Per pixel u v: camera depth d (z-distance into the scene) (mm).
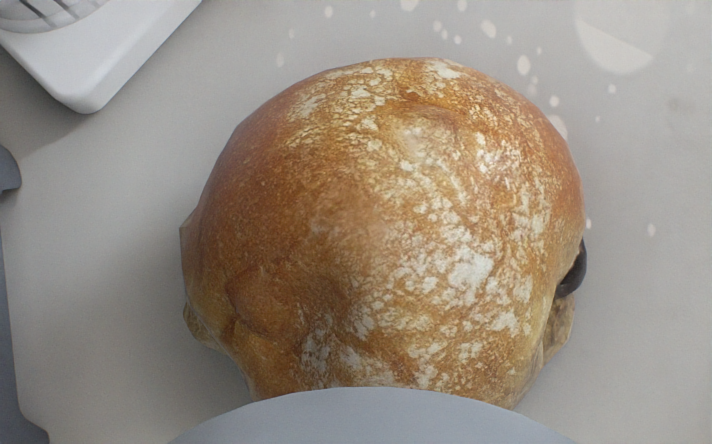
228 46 328
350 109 258
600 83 301
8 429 297
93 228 327
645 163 294
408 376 246
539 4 309
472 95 262
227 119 324
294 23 325
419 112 252
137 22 321
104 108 334
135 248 323
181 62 331
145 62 333
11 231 333
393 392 139
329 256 245
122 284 322
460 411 135
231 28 329
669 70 297
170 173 325
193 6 331
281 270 252
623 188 295
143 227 324
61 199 332
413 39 315
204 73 328
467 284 243
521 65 307
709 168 290
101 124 333
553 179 258
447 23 314
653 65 299
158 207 324
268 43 325
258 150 264
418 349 244
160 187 325
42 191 333
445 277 242
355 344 247
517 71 307
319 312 252
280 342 262
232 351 271
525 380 265
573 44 305
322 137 254
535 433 135
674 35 299
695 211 289
